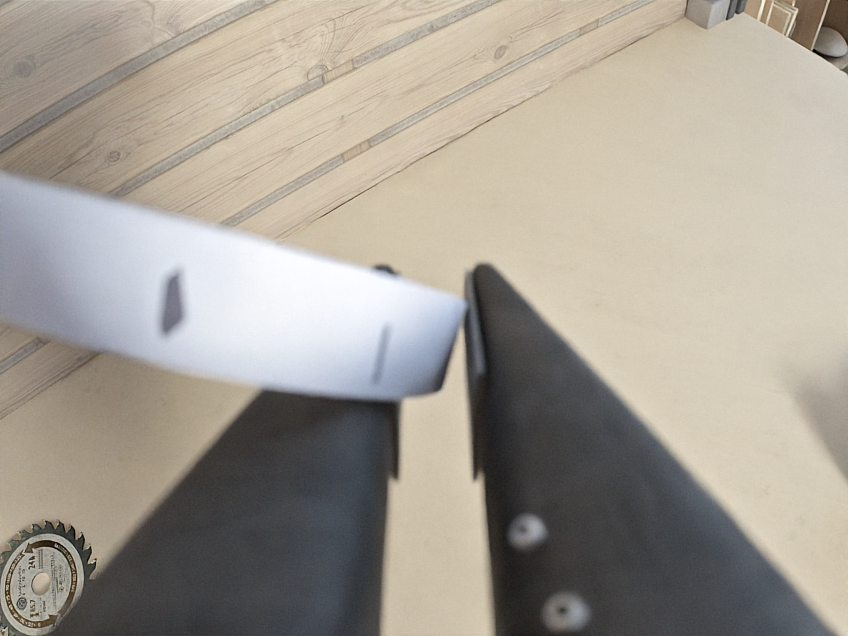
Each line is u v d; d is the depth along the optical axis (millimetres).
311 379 61
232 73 425
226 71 421
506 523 57
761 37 665
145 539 52
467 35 529
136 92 390
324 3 428
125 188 435
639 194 550
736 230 517
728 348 458
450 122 595
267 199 526
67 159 391
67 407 499
